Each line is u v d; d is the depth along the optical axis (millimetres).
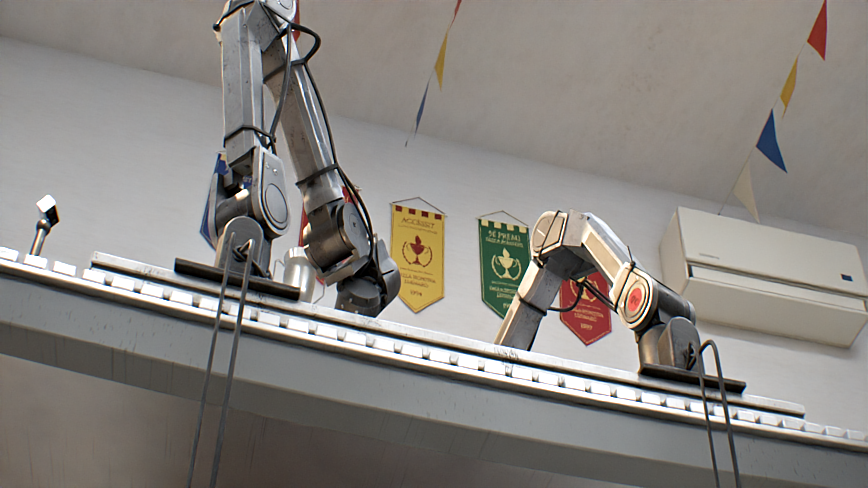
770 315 3558
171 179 3335
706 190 3971
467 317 3311
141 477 1139
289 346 979
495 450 1006
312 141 1292
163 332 944
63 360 928
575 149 3842
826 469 1077
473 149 3824
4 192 3105
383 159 3664
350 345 989
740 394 1113
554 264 1475
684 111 3729
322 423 980
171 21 3492
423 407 981
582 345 3364
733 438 1068
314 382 962
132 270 979
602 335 3406
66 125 3351
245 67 1203
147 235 3163
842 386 3553
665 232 3703
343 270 1275
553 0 3440
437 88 3669
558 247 1433
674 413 1054
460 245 3503
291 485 1141
